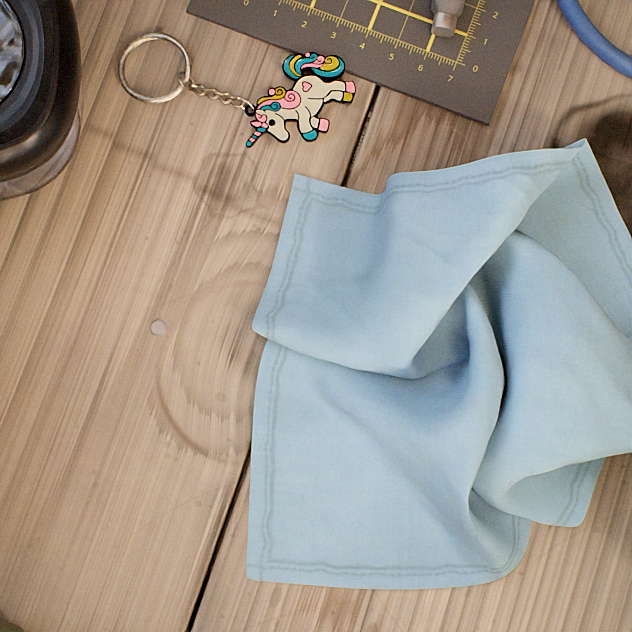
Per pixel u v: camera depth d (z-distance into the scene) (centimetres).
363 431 53.2
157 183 55.5
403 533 53.1
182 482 53.2
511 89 57.1
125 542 52.7
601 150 56.7
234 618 52.3
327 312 53.6
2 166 50.8
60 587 52.2
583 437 50.7
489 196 52.3
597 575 53.3
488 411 50.3
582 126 56.9
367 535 53.0
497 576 52.7
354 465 53.5
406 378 53.2
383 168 56.1
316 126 55.9
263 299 54.2
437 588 52.9
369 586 52.6
